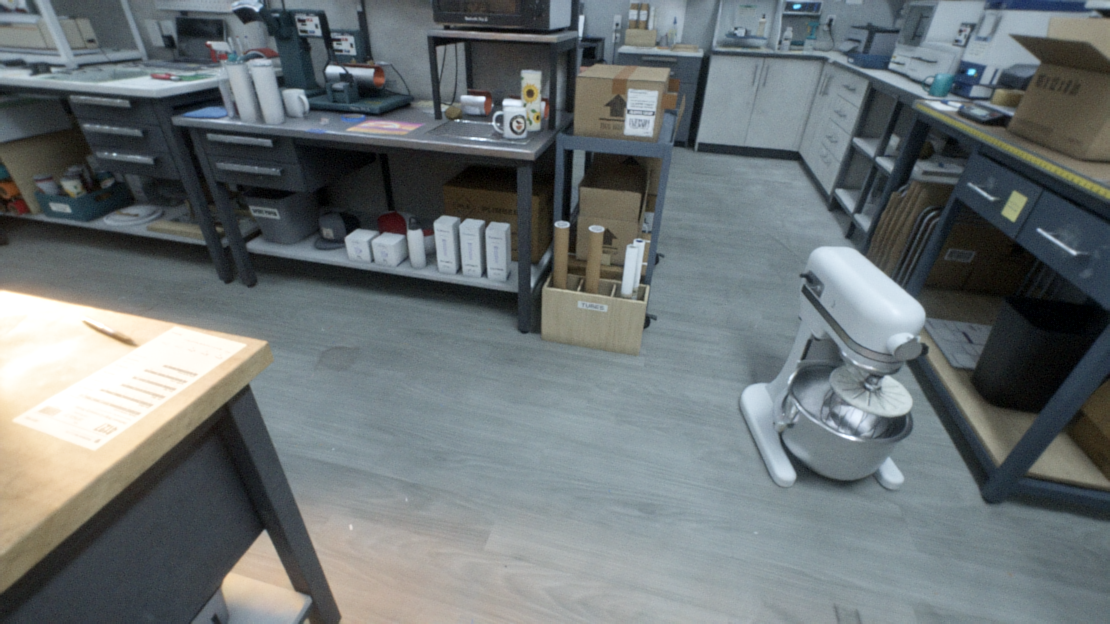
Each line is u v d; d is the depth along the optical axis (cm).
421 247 218.0
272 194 245.2
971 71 231.5
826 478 155.0
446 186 219.5
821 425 139.1
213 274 252.9
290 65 233.6
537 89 180.4
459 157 181.3
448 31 188.4
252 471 81.0
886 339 127.4
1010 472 141.1
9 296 82.7
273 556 128.5
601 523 139.4
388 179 274.1
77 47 236.5
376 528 136.1
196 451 74.0
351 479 149.5
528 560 129.6
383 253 221.0
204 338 74.5
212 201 281.2
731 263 281.3
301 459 155.2
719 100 456.6
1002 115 178.3
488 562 128.9
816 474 156.3
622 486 150.2
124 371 67.6
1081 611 122.8
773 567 130.0
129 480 56.7
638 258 191.3
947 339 199.1
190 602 77.3
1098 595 126.3
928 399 187.9
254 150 200.1
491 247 207.1
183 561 74.8
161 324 77.2
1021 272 225.5
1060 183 139.8
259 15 207.4
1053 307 164.0
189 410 62.9
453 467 154.4
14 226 294.8
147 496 67.4
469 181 225.0
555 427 170.0
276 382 185.2
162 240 284.6
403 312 228.2
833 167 356.5
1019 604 123.8
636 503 145.3
